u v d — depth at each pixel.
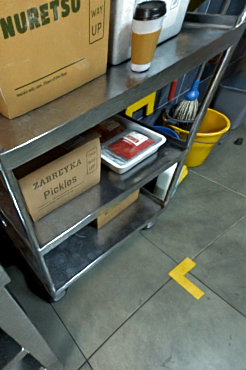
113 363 0.936
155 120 1.590
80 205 0.800
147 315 1.027
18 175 0.629
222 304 1.039
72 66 0.548
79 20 0.503
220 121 1.452
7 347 0.531
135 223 1.145
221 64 0.702
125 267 1.166
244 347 0.949
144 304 1.054
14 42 0.447
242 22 0.632
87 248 1.080
